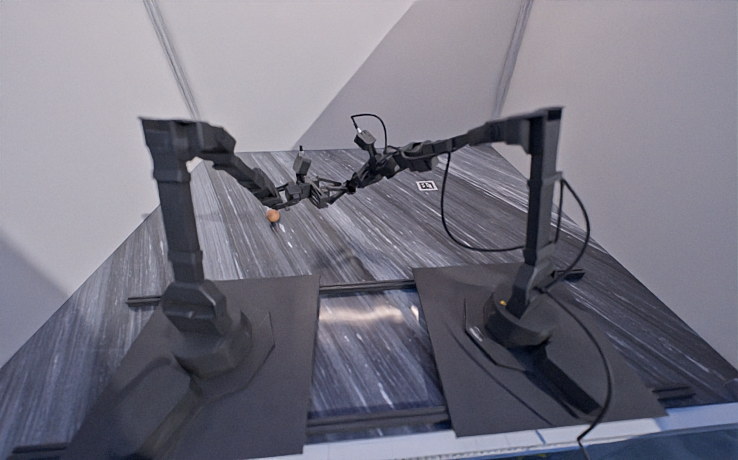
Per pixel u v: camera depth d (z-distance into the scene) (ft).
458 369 1.718
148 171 3.199
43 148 2.123
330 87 4.095
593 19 2.708
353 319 2.096
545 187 1.382
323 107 4.266
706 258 1.928
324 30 3.651
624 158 2.472
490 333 1.879
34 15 2.109
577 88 2.940
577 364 1.568
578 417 1.495
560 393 1.583
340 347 1.920
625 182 2.474
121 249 2.714
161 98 3.485
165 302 1.530
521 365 1.709
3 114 1.889
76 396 1.675
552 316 1.711
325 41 3.729
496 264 2.435
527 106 3.783
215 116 4.220
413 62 3.976
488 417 1.514
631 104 2.386
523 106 3.870
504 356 1.753
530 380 1.667
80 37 2.465
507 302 1.794
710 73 1.855
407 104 4.341
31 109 2.056
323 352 1.892
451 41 3.850
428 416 1.535
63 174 2.259
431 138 4.733
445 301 2.122
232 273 2.465
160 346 1.836
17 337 1.902
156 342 1.858
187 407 1.492
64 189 2.261
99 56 2.644
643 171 2.316
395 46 3.833
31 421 1.572
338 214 3.186
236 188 3.656
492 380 1.667
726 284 1.830
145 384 1.483
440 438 1.518
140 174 3.076
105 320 2.088
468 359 1.768
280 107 4.215
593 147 2.783
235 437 1.443
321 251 2.692
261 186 2.035
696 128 1.945
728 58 1.763
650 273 2.302
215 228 2.978
